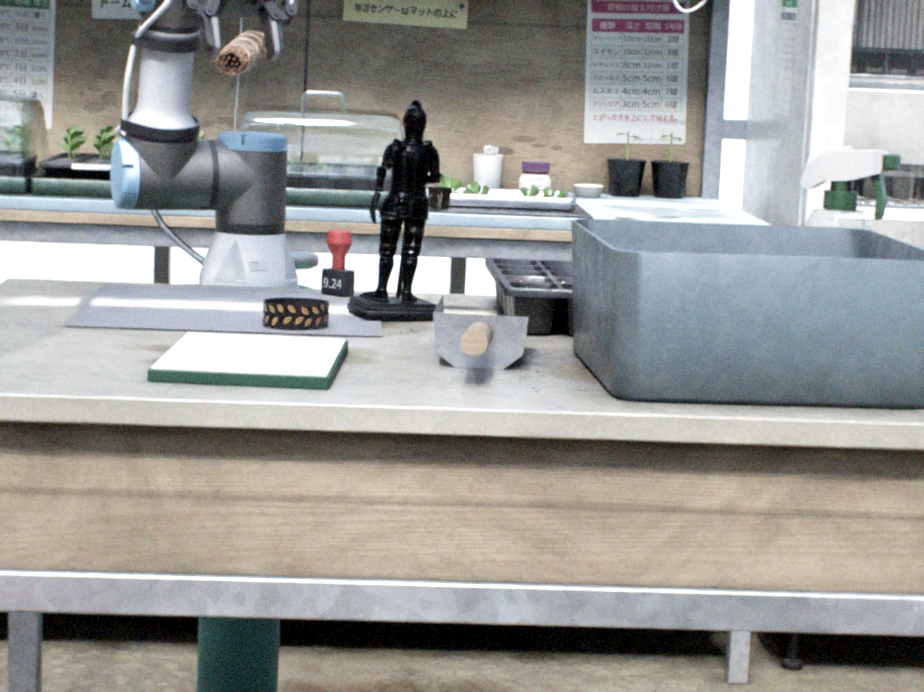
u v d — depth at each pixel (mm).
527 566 1794
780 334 1799
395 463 1775
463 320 1942
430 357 2001
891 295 1800
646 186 4167
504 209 3656
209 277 2681
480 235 3545
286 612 1781
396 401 1759
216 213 2696
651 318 1786
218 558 1779
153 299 2312
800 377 1808
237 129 4108
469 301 2424
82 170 3559
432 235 3541
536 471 1783
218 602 1777
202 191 2645
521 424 1747
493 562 1792
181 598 1774
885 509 1804
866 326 1804
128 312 2203
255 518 1776
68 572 1769
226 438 1764
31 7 4052
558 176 4155
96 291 2358
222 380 1799
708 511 1796
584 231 1951
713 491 1793
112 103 4088
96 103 4087
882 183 2132
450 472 1779
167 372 1799
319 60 4097
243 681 2751
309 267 2755
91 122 4091
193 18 2222
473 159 4141
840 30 3554
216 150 2655
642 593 1795
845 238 2089
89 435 1758
